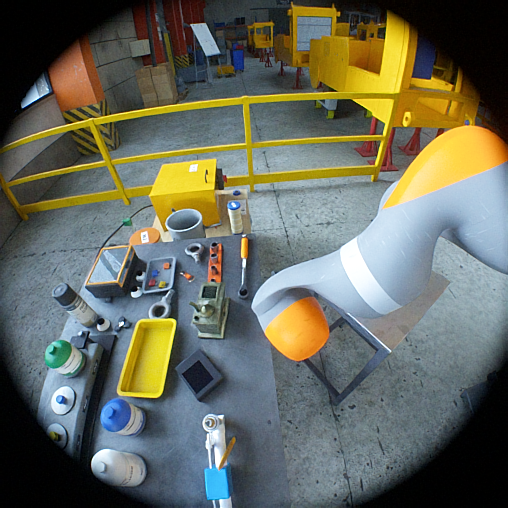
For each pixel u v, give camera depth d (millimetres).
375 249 338
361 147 3683
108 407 532
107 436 589
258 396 662
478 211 252
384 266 327
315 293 977
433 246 311
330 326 1579
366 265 344
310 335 430
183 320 849
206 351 765
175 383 697
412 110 2558
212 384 665
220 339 792
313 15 5810
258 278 963
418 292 337
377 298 344
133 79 7096
